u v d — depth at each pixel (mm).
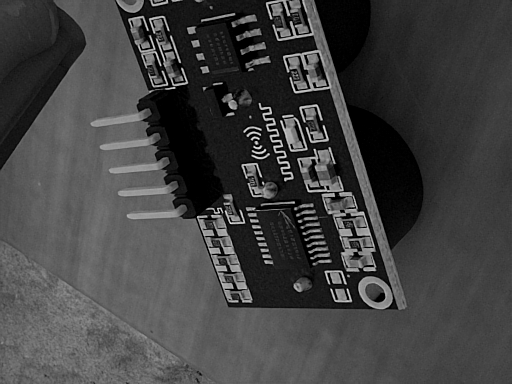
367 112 107
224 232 107
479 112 100
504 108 99
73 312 1414
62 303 1418
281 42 93
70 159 135
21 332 1500
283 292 106
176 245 131
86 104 128
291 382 132
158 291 137
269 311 128
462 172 104
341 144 94
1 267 1454
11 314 1493
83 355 1446
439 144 104
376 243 97
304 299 105
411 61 102
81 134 131
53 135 134
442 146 104
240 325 132
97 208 136
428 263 112
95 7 120
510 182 102
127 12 101
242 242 106
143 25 100
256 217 104
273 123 97
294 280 105
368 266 99
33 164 139
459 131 103
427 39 100
